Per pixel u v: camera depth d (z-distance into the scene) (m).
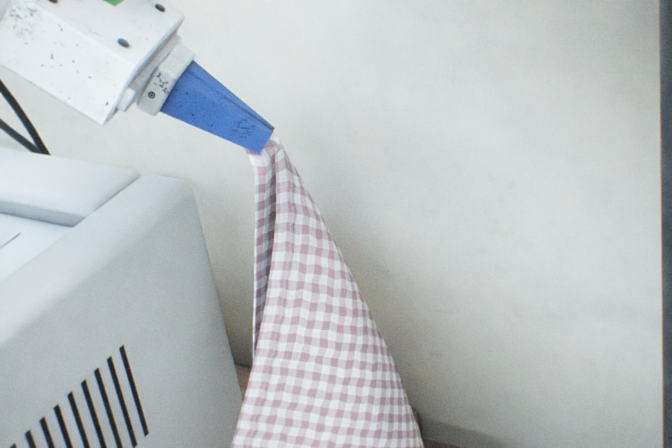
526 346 0.803
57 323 0.667
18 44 0.552
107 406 0.715
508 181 0.741
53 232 0.800
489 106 0.720
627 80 0.663
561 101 0.692
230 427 0.835
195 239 0.767
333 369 0.673
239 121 0.608
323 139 0.804
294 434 0.678
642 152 0.681
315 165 0.820
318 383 0.672
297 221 0.636
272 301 0.645
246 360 0.970
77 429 0.695
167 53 0.625
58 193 0.767
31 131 0.814
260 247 0.642
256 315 0.654
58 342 0.670
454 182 0.764
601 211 0.716
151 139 0.894
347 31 0.747
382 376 0.697
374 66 0.750
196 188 0.896
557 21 0.667
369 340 0.685
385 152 0.781
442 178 0.767
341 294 0.664
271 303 0.645
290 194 0.630
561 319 0.775
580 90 0.682
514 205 0.748
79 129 0.932
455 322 0.826
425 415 0.890
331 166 0.813
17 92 0.949
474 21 0.696
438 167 0.764
